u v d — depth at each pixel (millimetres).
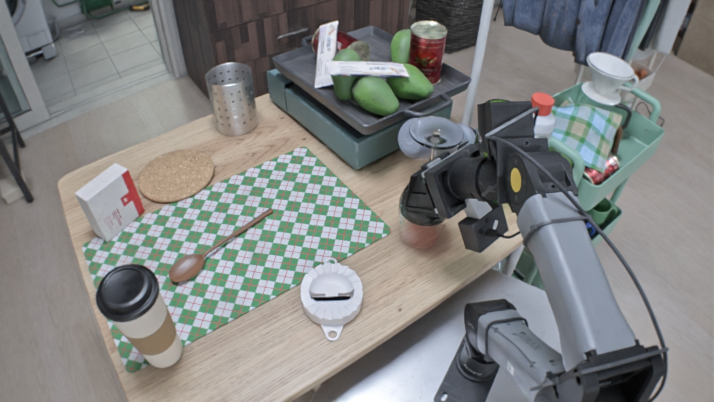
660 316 1479
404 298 714
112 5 3182
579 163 855
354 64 825
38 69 2762
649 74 1929
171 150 968
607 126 940
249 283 725
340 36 938
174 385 597
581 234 424
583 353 356
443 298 720
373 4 2416
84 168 924
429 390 695
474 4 2688
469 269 755
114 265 740
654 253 1693
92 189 727
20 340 1356
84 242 776
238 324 674
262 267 749
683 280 1591
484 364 659
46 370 1289
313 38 974
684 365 1330
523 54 2883
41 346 1350
